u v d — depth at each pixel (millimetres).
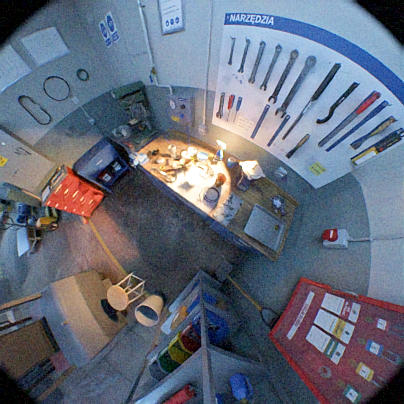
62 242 1334
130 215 1670
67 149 859
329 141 315
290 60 161
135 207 1726
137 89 635
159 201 1782
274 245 730
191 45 269
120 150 1745
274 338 238
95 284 856
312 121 315
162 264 1425
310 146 419
